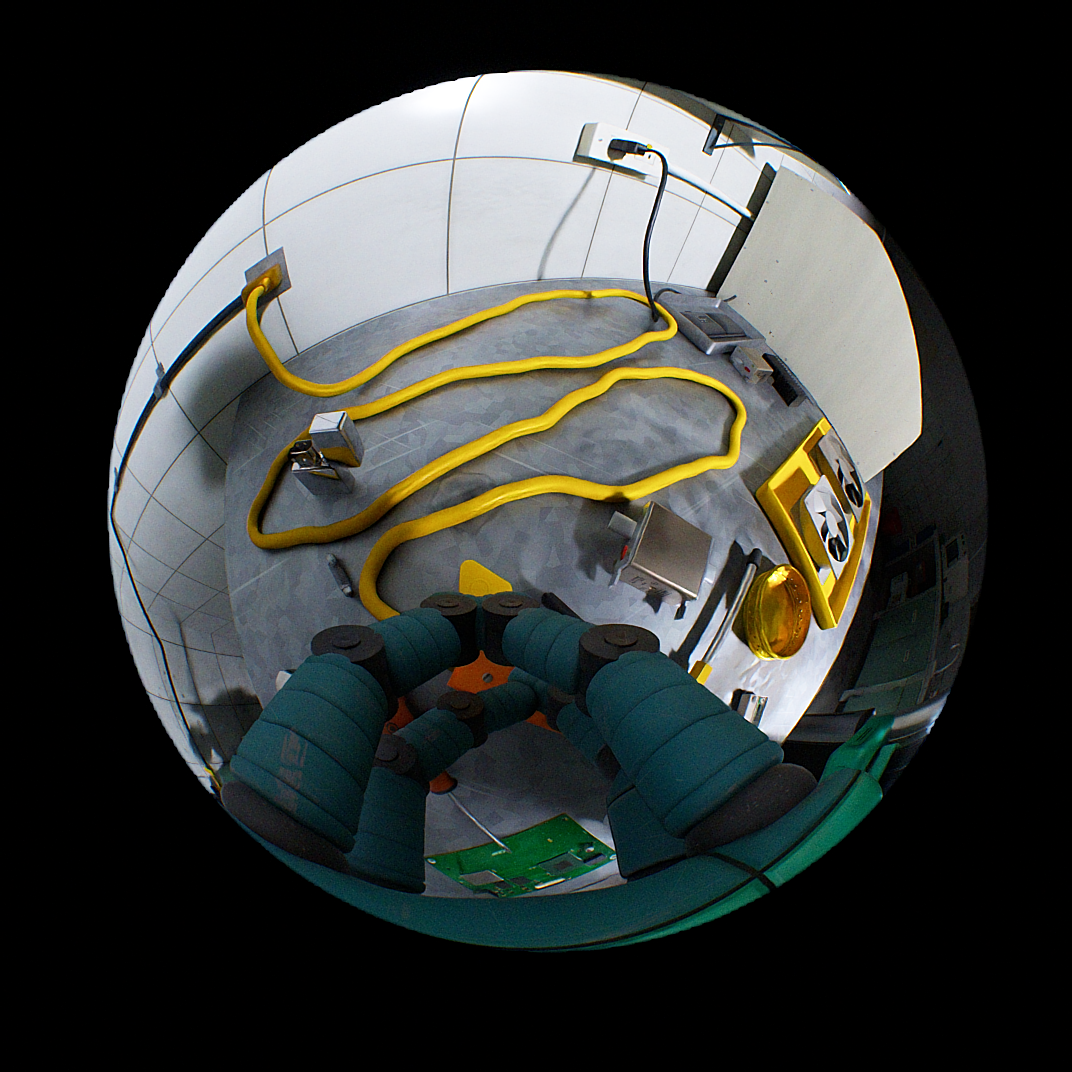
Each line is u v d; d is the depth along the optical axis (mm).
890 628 832
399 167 94
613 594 183
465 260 258
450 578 172
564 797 124
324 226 113
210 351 112
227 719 292
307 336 219
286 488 171
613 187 204
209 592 359
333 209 100
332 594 153
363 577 150
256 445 178
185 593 270
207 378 132
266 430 186
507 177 161
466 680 131
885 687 523
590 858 94
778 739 145
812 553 214
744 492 236
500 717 84
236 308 101
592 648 58
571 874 84
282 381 151
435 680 146
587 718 79
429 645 62
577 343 276
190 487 193
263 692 107
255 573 141
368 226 149
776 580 204
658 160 139
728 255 370
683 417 257
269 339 180
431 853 82
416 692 141
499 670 136
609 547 195
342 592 155
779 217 181
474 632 78
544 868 87
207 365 120
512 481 203
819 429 326
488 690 95
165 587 185
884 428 237
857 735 131
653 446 235
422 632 63
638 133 97
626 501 205
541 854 95
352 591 152
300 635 136
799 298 283
